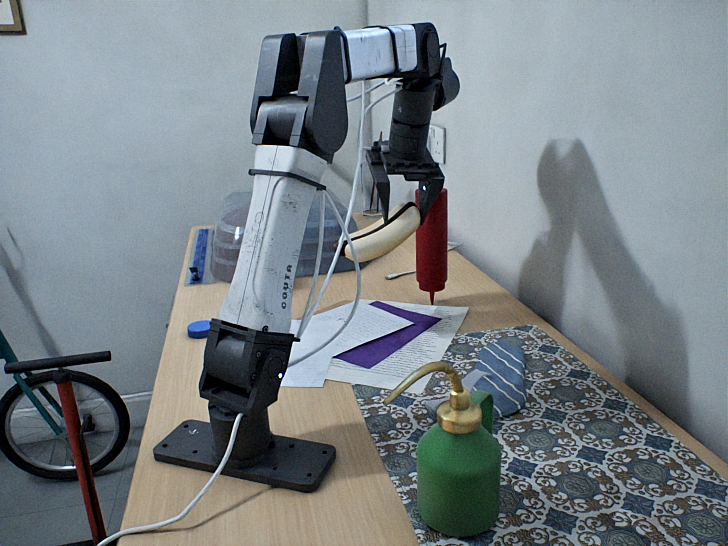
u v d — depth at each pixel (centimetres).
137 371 228.6
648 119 72.3
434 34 79.2
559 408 73.4
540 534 54.0
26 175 198.6
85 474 154.4
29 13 184.4
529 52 98.9
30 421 223.8
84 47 190.6
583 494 58.8
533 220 103.7
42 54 188.6
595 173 84.2
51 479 205.3
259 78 64.7
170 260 218.1
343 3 203.5
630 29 73.7
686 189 67.3
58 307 214.5
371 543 53.8
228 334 63.3
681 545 52.2
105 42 191.5
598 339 87.9
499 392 75.9
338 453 66.5
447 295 110.8
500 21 108.0
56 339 217.9
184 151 207.2
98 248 211.1
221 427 62.0
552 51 91.9
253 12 198.3
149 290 219.8
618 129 78.1
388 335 94.7
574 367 83.0
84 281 213.6
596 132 82.9
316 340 92.8
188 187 211.3
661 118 70.0
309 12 202.1
